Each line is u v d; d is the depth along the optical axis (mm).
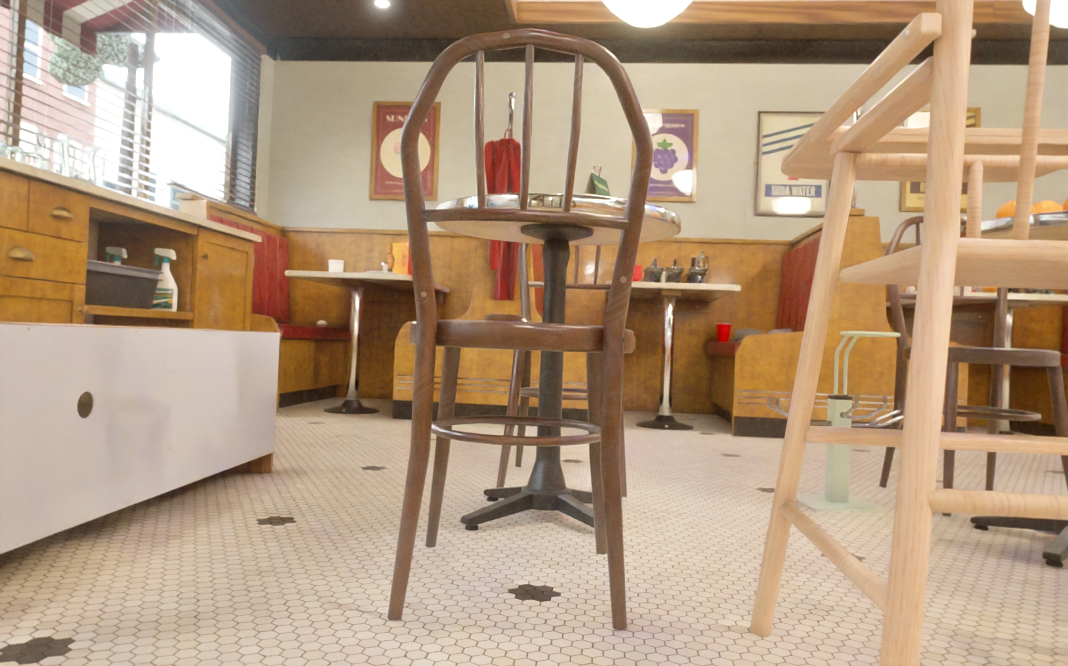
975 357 2035
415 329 1191
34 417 1228
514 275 3709
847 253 3627
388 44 4902
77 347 1329
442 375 1477
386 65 5016
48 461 1265
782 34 4565
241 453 2020
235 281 3588
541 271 4740
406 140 1150
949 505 676
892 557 681
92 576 1271
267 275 4684
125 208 2751
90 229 3230
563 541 1612
